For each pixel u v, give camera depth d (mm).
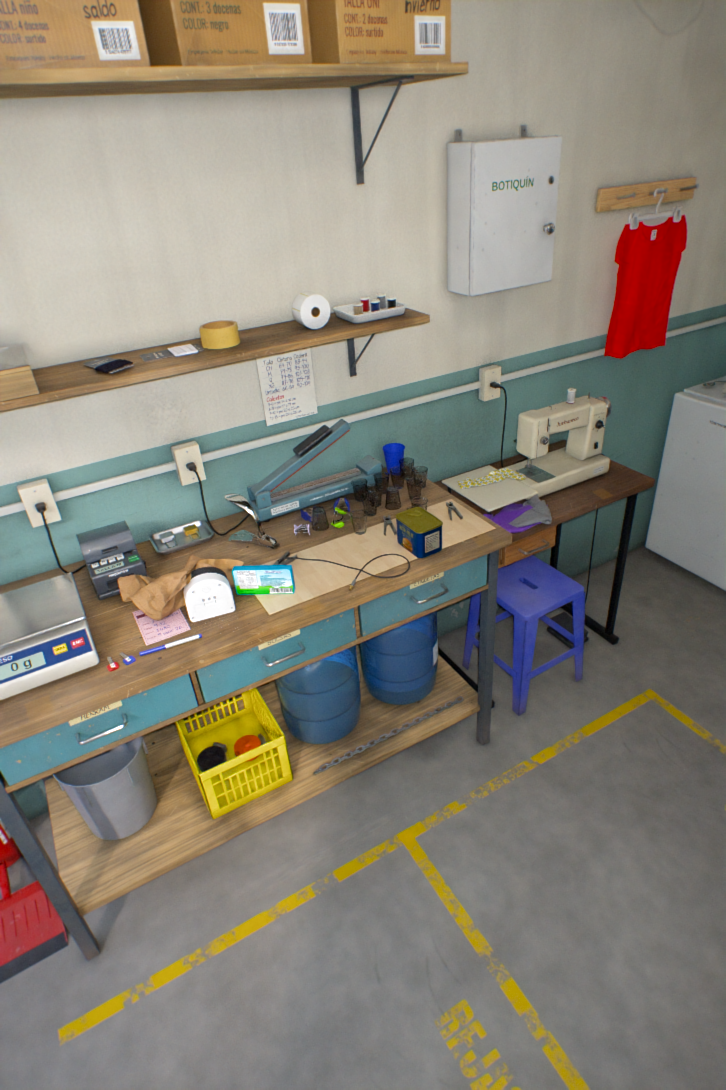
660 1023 1554
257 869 1945
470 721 2383
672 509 2989
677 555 3048
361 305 1751
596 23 1910
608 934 1731
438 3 1412
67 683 1404
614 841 1953
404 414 2182
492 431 2421
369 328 1719
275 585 1616
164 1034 1595
